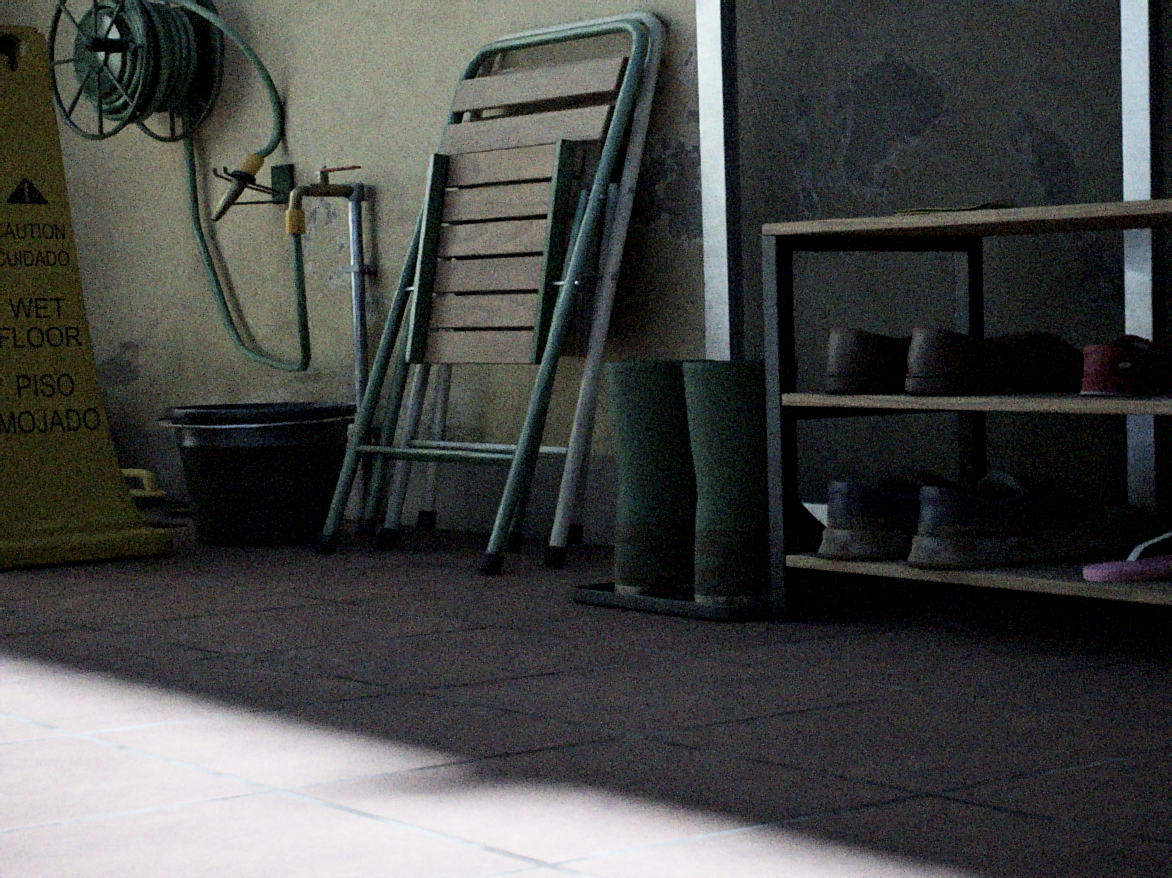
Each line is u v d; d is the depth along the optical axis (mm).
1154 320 2458
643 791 1592
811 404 2390
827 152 2905
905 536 2382
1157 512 2475
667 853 1407
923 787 1589
